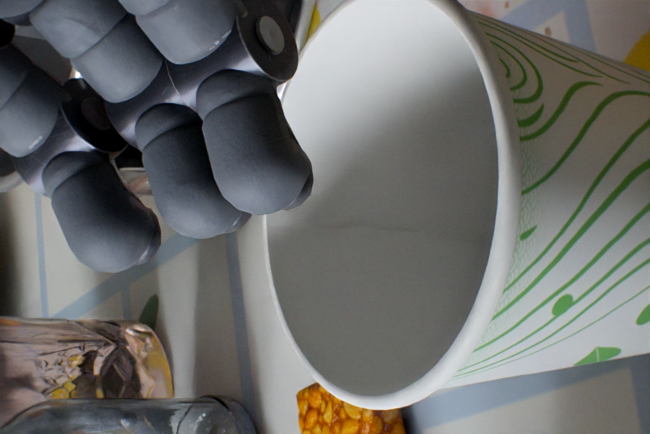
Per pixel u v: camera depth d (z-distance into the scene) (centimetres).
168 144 16.5
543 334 23.6
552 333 23.8
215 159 15.5
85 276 63.6
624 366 33.7
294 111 27.6
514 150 21.5
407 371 26.3
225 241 51.9
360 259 28.6
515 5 38.1
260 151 15.2
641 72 26.5
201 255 53.5
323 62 27.1
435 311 28.6
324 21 26.3
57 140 17.0
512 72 22.6
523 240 22.0
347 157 28.6
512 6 38.2
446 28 26.5
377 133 28.7
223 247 52.0
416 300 28.7
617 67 25.8
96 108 17.4
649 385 32.9
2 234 74.1
